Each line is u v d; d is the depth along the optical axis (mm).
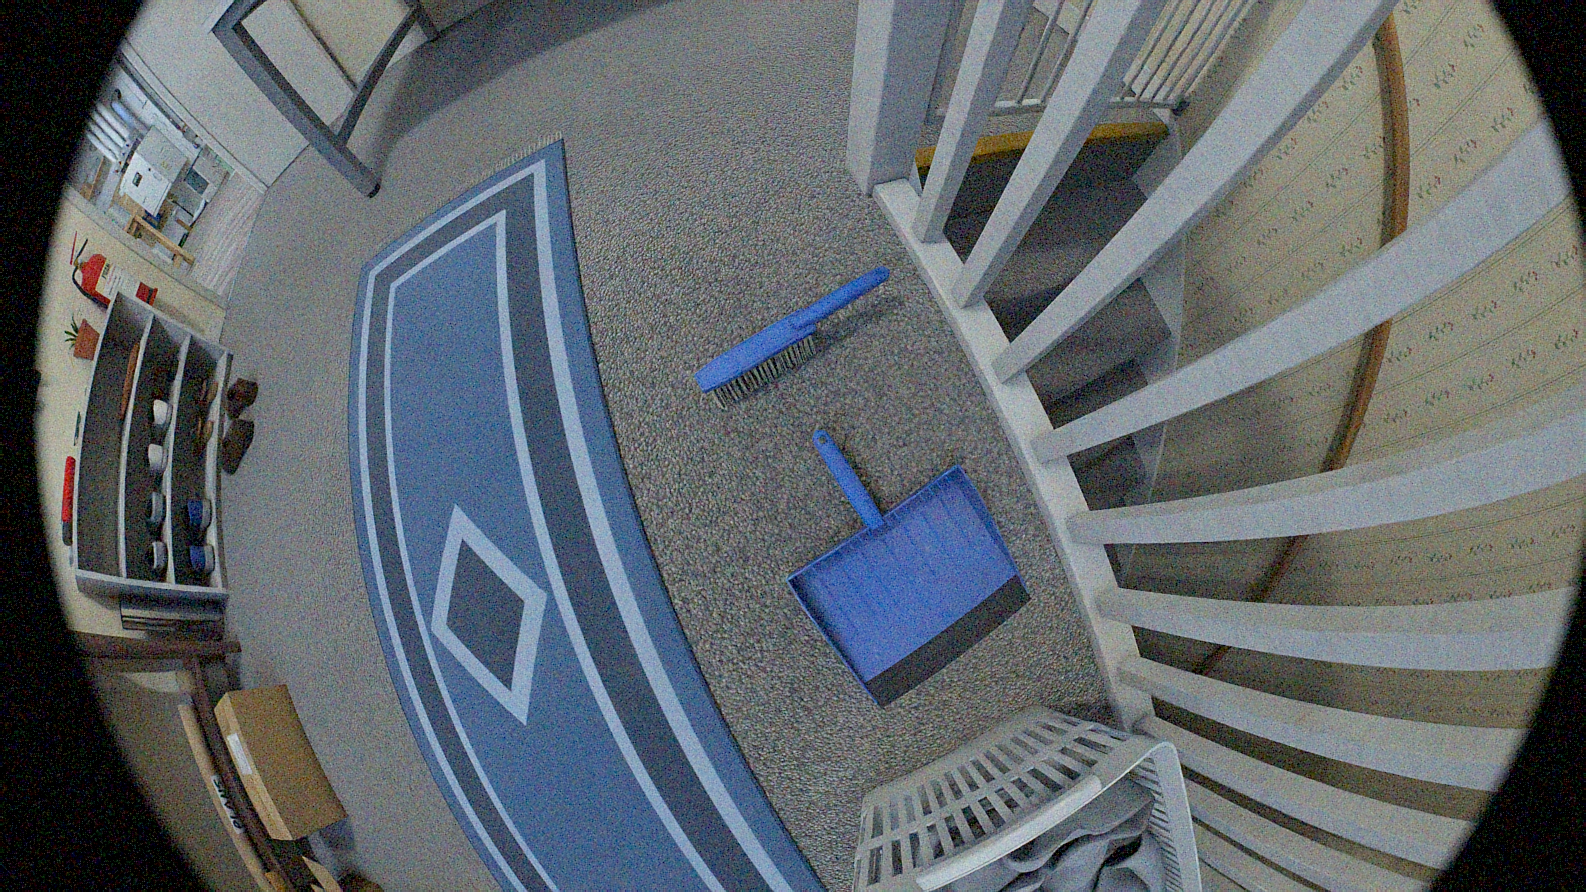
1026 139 731
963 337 582
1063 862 228
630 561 511
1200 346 1008
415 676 434
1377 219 341
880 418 573
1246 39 438
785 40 819
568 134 733
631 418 569
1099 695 462
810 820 419
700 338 601
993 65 321
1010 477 552
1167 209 224
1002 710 464
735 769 436
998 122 745
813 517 537
